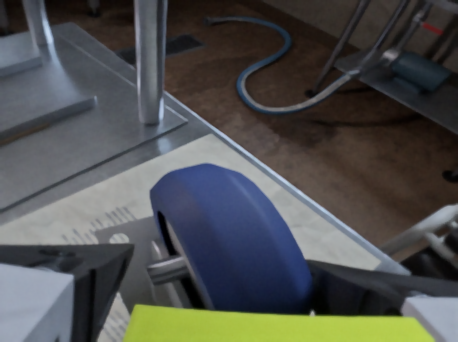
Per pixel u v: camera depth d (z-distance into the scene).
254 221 0.098
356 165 1.453
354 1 1.879
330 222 0.363
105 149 0.387
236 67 1.860
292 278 0.093
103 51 0.531
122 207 0.342
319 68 1.968
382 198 1.342
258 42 2.086
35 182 0.343
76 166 0.365
